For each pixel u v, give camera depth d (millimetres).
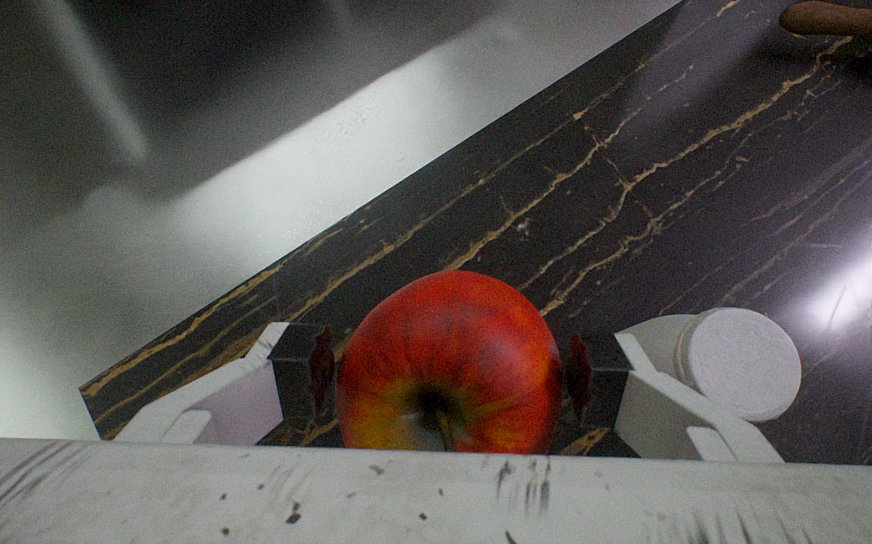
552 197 260
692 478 60
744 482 59
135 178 274
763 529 53
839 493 58
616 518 54
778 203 255
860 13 259
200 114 286
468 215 258
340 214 264
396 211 260
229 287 253
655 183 260
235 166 275
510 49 294
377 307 117
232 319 244
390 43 298
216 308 246
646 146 267
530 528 53
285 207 266
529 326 108
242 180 272
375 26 302
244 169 274
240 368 91
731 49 286
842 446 218
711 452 73
